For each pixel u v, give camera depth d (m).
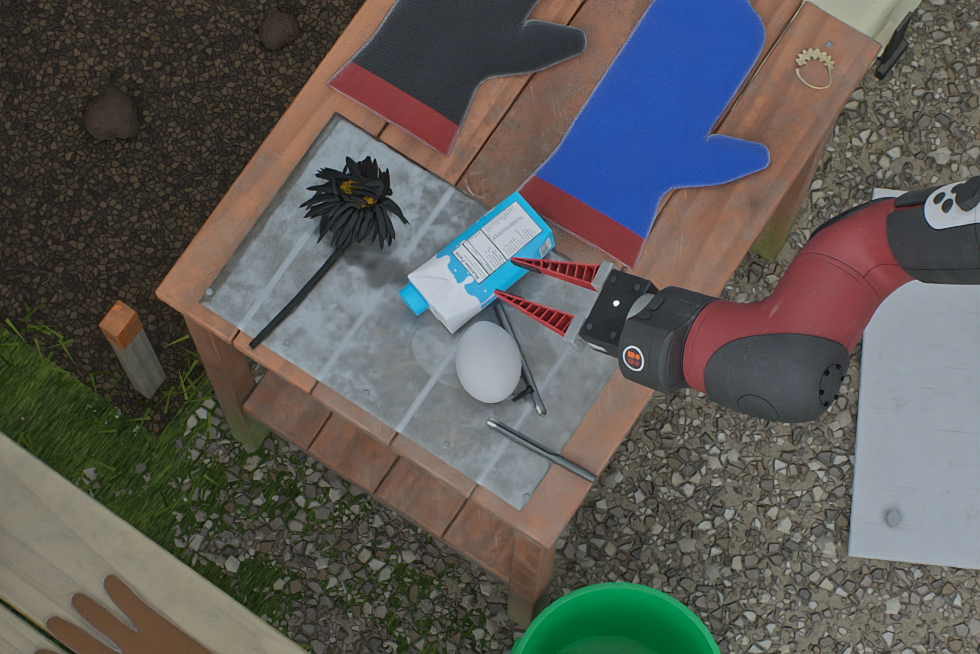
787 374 2.085
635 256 2.438
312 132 2.476
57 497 2.602
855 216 2.126
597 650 3.000
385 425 2.399
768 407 2.105
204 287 2.434
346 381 2.410
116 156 3.164
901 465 3.051
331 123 2.478
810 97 2.489
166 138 3.171
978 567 3.019
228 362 2.669
